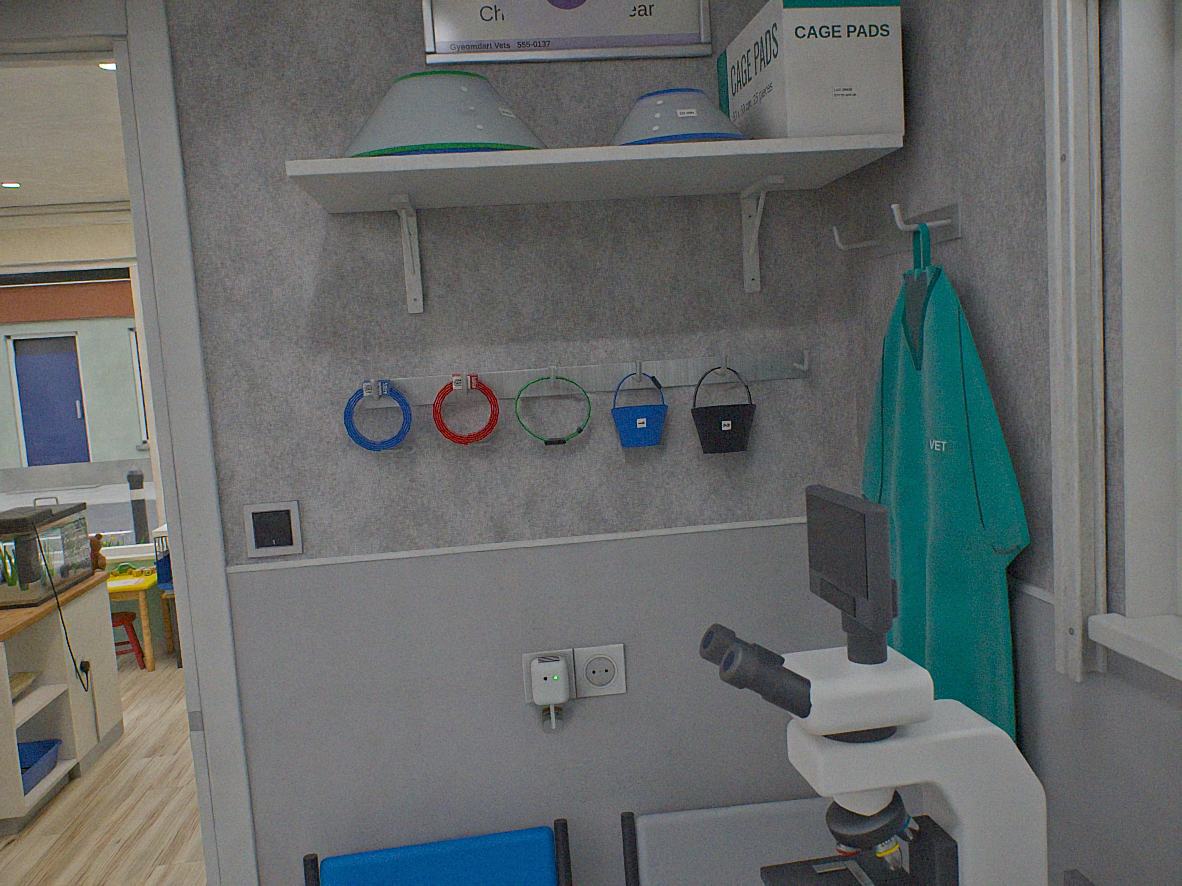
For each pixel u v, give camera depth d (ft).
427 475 5.173
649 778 5.452
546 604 5.294
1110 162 3.090
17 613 11.825
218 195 4.925
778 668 2.676
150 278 4.930
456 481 5.193
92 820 11.465
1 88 10.200
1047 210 3.171
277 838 5.252
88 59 4.943
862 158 4.410
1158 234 3.062
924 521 4.285
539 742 5.362
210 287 4.962
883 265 4.888
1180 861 2.991
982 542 3.778
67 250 17.523
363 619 5.192
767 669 2.649
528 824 5.400
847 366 5.371
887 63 4.208
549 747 5.371
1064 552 3.247
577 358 5.202
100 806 11.826
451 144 4.003
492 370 5.159
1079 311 3.173
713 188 5.005
